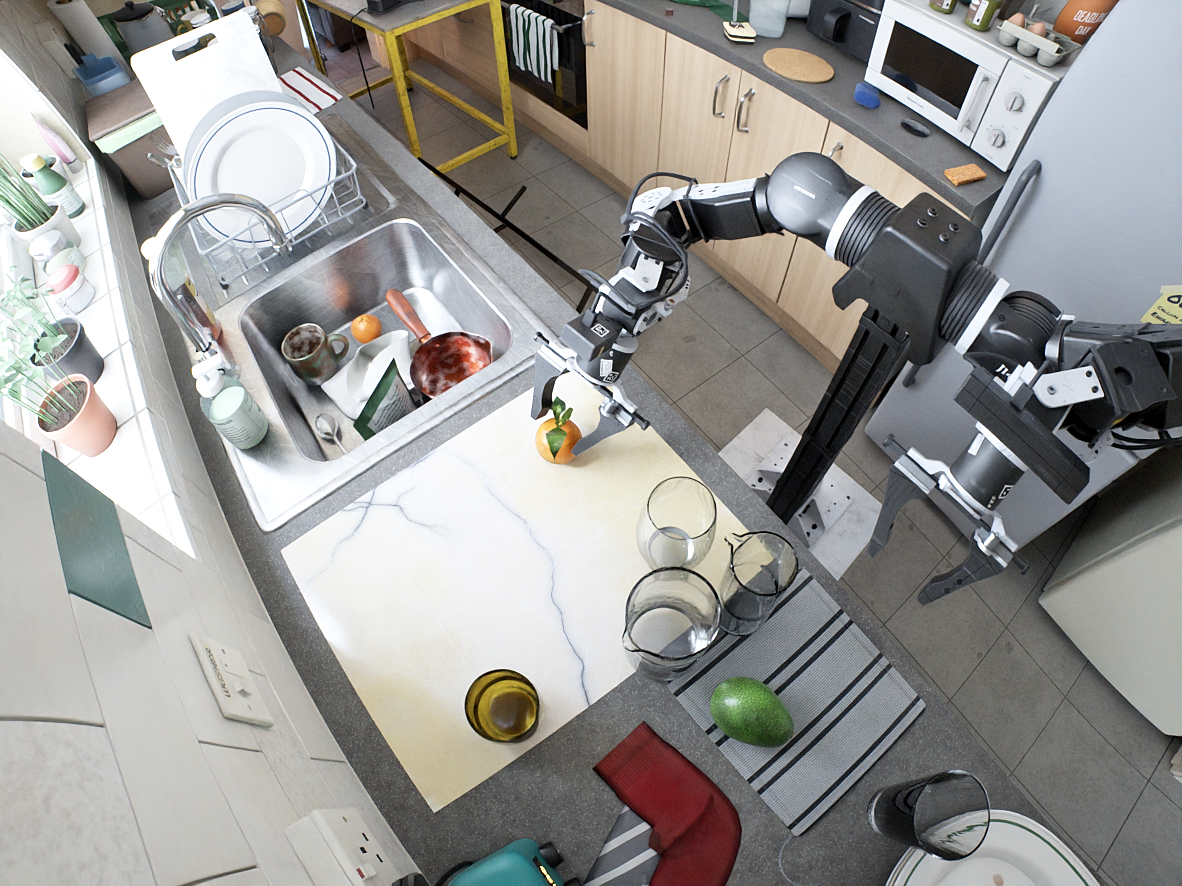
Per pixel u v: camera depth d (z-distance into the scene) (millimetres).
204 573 600
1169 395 378
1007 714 1418
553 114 2373
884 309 671
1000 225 1006
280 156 947
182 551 572
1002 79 1036
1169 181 744
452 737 658
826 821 594
